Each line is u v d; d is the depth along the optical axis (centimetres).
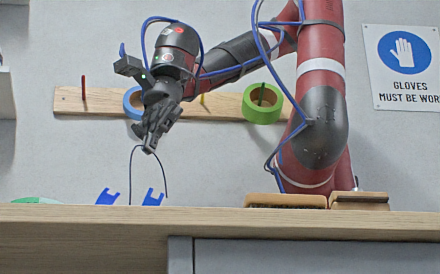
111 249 147.9
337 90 184.2
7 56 234.1
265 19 250.7
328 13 195.7
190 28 188.5
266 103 232.8
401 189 225.1
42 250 147.4
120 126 226.1
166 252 149.6
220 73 202.3
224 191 219.2
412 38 252.6
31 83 230.3
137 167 220.2
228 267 142.1
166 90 175.0
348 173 198.0
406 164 229.4
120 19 245.0
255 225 142.7
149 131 173.8
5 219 138.5
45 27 240.7
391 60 247.3
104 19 244.4
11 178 214.7
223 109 230.3
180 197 216.9
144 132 171.4
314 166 184.4
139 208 142.0
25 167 216.8
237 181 221.1
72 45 238.4
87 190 215.2
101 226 140.7
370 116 236.4
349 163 200.3
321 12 195.5
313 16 195.1
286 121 231.9
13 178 214.8
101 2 247.6
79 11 245.0
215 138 227.3
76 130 224.1
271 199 148.1
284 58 243.9
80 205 141.2
